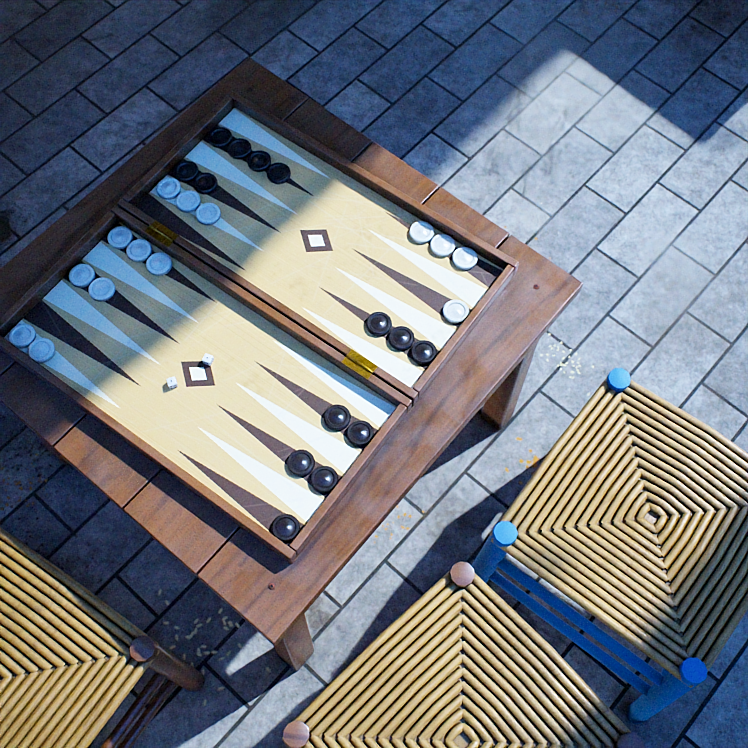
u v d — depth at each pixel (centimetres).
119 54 203.9
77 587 125.6
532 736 119.4
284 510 115.6
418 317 127.0
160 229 129.9
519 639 123.8
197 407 121.2
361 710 120.1
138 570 157.0
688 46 206.6
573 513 131.5
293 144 138.9
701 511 131.9
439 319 126.9
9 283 129.3
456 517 161.5
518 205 188.5
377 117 197.4
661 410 137.8
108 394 121.8
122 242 130.8
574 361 174.2
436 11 210.1
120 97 198.9
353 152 139.2
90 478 117.7
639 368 173.7
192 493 117.0
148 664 122.6
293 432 119.9
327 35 206.8
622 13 210.5
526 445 167.1
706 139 196.0
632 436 136.5
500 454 166.4
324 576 112.9
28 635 123.3
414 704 120.3
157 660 124.5
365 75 202.2
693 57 205.3
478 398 122.8
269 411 121.1
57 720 118.9
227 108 140.1
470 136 195.6
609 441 135.8
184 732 146.5
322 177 136.5
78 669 122.1
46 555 157.9
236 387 122.4
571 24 208.9
